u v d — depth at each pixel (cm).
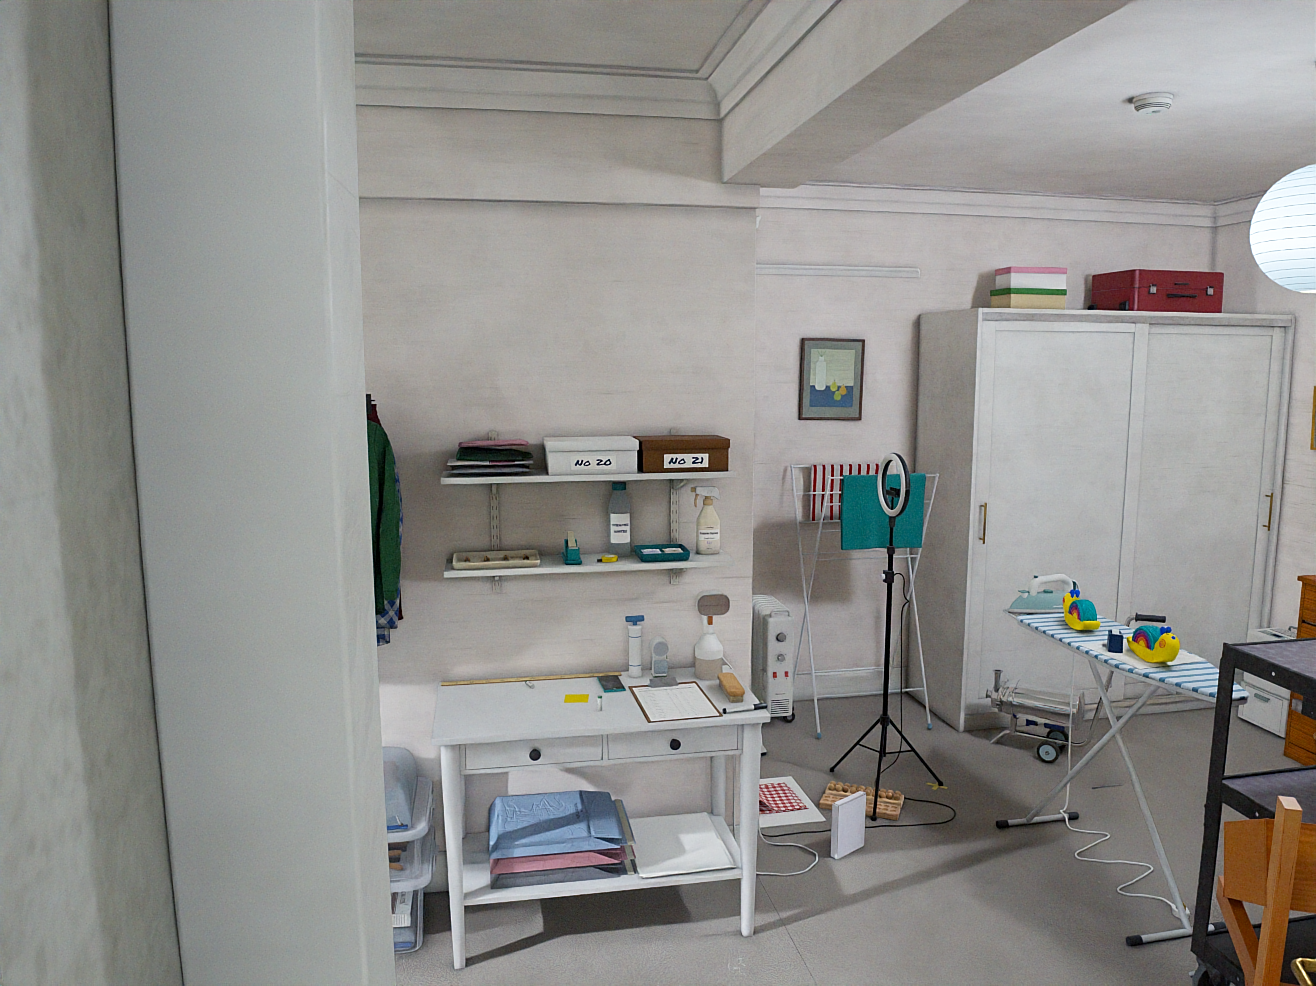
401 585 308.8
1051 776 413.2
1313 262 263.8
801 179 298.4
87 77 10.8
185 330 12.0
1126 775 412.9
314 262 12.2
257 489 12.4
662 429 318.0
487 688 309.0
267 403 12.3
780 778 412.9
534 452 311.0
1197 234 520.7
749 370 320.8
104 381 11.2
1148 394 464.1
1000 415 447.5
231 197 11.9
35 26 9.4
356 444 14.4
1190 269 522.8
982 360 441.1
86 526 10.6
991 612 460.8
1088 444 458.5
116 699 11.3
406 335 298.4
